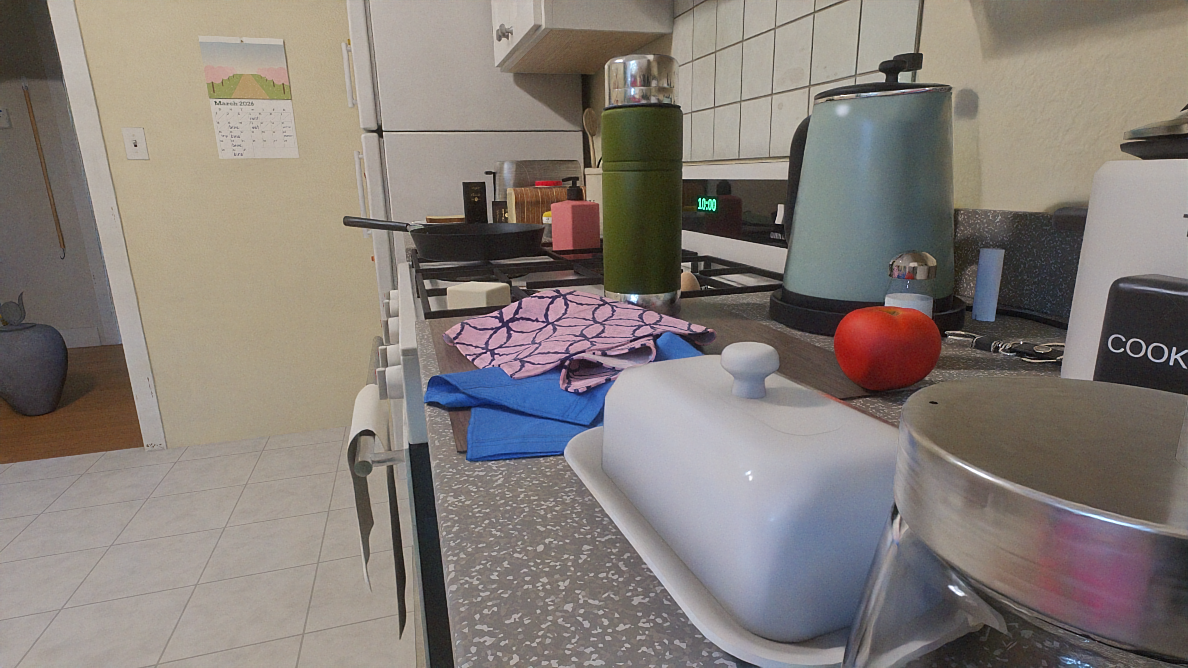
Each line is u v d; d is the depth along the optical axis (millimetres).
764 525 197
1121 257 283
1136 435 102
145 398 2566
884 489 205
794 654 187
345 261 2676
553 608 229
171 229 2472
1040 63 659
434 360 541
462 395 421
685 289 862
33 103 3964
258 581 1758
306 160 2548
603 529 279
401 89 1944
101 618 1629
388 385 780
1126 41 582
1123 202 283
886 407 413
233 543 1945
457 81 1984
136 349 2517
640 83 613
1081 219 372
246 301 2604
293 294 2648
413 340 734
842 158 572
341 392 2795
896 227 560
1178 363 243
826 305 595
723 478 215
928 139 549
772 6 1084
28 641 1556
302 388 2745
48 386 3022
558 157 2126
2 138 3961
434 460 352
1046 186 664
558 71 1989
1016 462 93
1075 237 619
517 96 2044
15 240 4097
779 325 635
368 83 1915
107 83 2312
